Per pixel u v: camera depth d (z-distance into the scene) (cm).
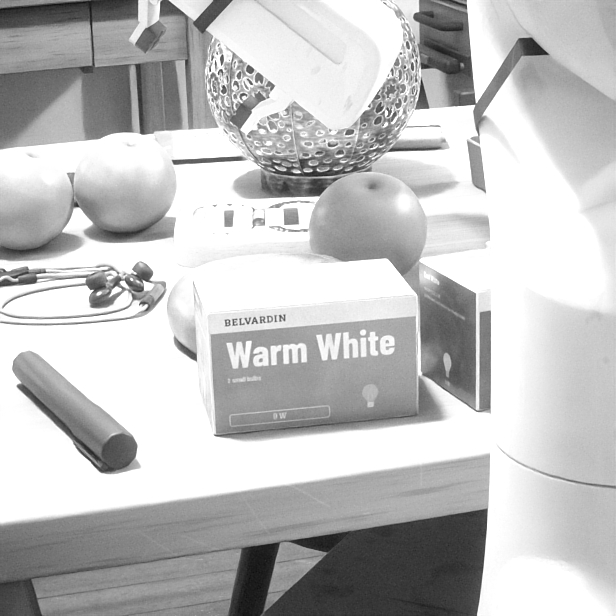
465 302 78.1
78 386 83.8
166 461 74.3
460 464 74.3
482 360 78.0
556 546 60.3
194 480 72.2
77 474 73.2
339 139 114.7
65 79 311.5
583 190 59.0
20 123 311.6
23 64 253.6
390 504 73.9
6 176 105.1
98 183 108.2
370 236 94.4
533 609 60.8
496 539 63.5
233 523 71.9
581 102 60.3
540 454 59.8
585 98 60.2
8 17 250.8
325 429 77.4
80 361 87.4
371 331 76.8
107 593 217.4
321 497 72.8
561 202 58.9
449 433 76.4
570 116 60.3
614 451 58.1
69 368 86.5
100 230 112.6
